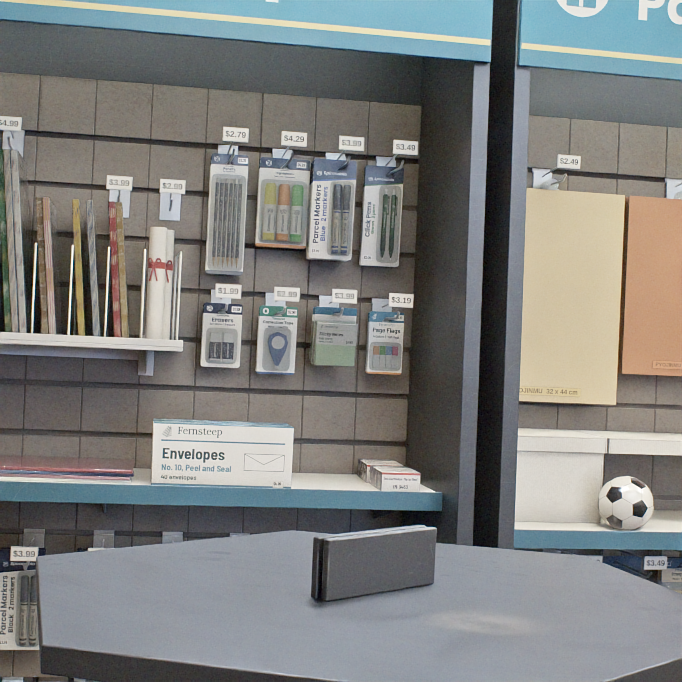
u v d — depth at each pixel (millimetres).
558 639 515
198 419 2377
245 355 2393
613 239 2453
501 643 503
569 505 2287
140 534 2370
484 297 2212
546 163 2502
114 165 2347
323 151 2419
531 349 2421
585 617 561
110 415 2347
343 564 578
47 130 2324
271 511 2403
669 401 2551
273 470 2116
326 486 2196
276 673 442
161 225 2363
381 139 2440
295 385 2411
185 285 2372
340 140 2245
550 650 495
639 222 2463
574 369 2437
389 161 2403
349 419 2430
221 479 2103
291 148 2408
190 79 2380
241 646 479
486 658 477
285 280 2406
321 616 539
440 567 676
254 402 2396
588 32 2102
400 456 2449
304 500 2107
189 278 2373
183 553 683
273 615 537
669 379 2551
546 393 2427
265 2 2002
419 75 2462
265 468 2114
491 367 2149
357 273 2432
